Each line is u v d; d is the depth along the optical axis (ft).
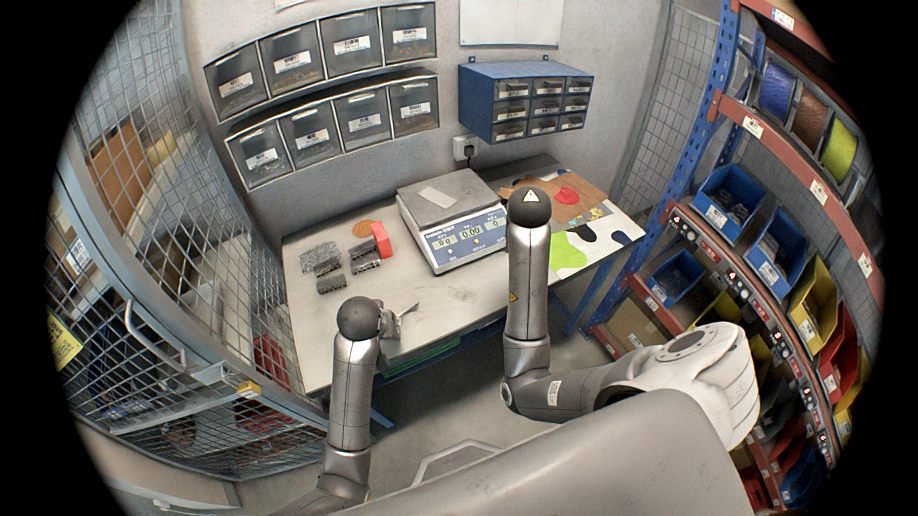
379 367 1.693
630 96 4.073
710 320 3.152
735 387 0.444
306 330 2.292
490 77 2.262
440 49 2.415
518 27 2.499
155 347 0.767
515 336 1.507
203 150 1.858
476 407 4.468
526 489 0.290
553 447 0.332
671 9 2.594
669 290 3.498
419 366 4.265
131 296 0.664
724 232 2.334
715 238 2.391
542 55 2.916
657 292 3.445
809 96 0.725
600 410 0.389
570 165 4.688
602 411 0.381
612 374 0.827
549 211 1.430
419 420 4.311
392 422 4.068
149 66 0.816
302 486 3.382
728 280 2.222
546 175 3.772
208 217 2.315
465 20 2.242
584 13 2.595
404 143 3.044
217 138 1.884
